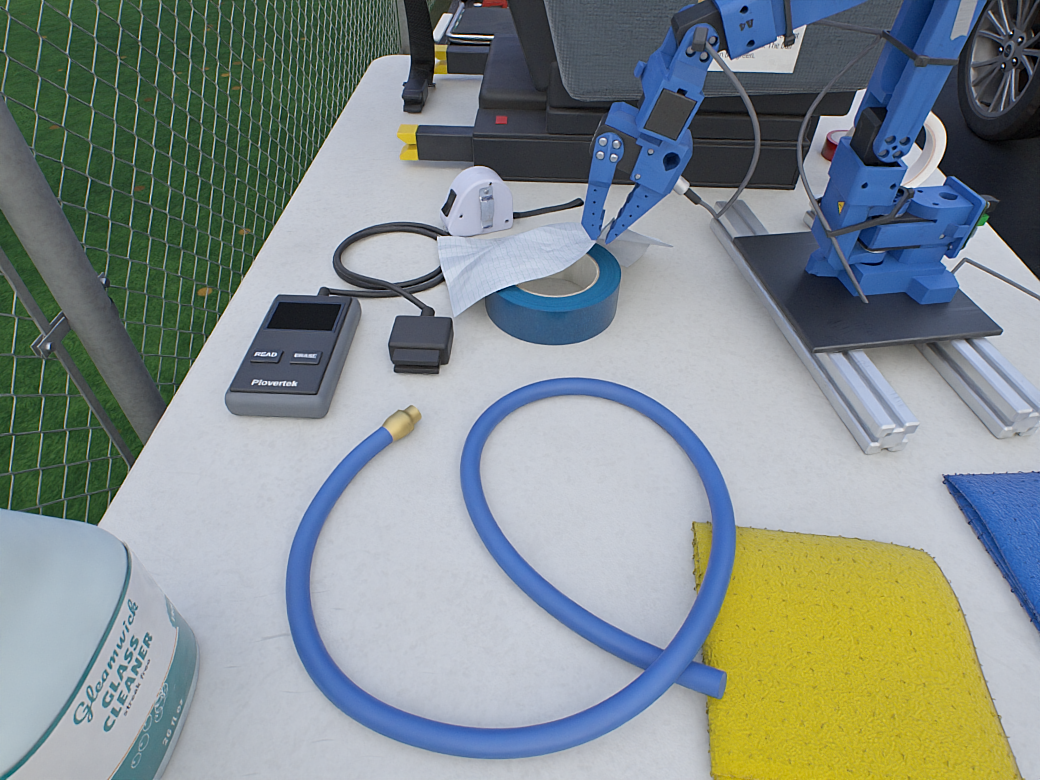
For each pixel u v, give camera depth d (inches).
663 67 16.96
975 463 18.10
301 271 24.25
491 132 27.96
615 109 18.21
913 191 19.35
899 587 14.71
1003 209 86.89
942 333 19.87
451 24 128.09
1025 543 15.66
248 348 21.13
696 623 13.28
